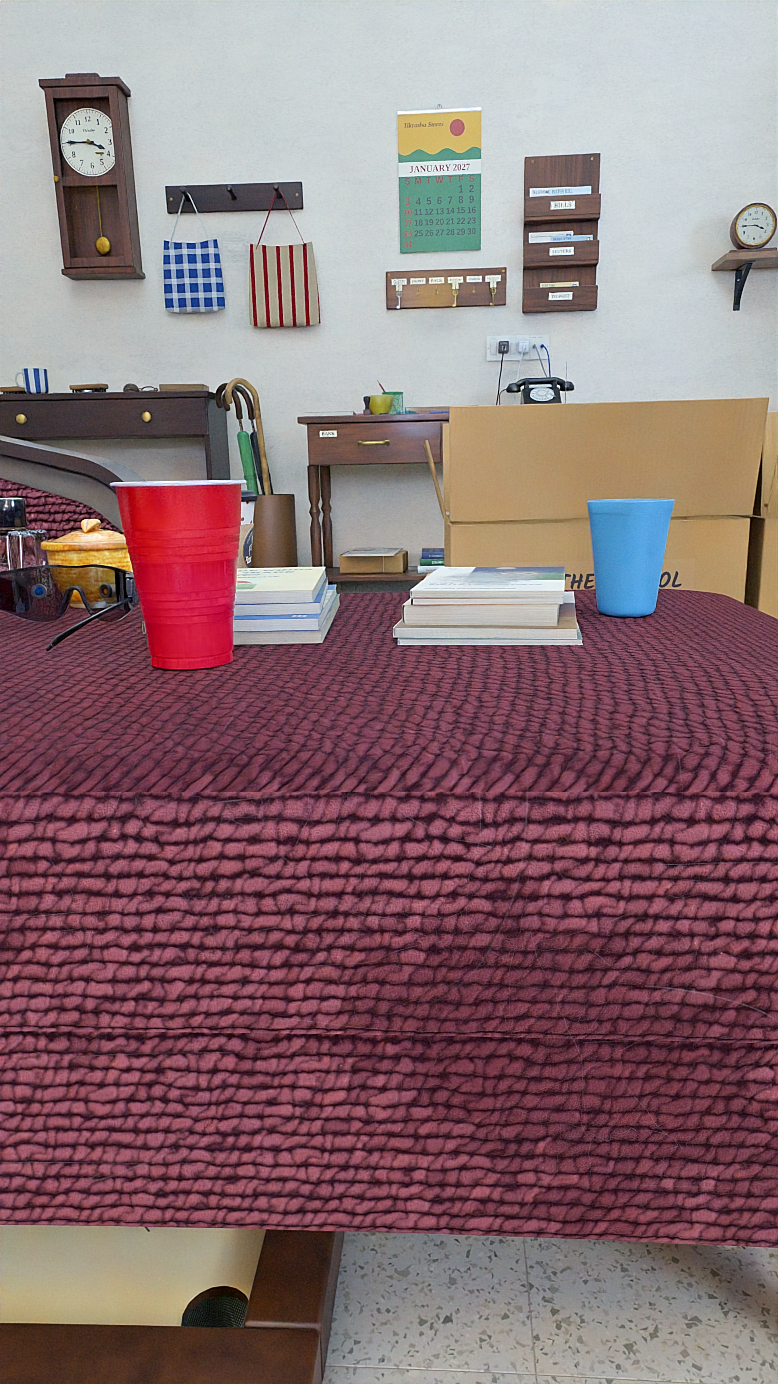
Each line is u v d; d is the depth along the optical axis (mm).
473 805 484
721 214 3431
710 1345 629
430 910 490
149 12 3393
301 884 491
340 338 3606
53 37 3430
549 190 3435
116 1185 551
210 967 505
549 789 485
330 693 590
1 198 3565
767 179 3398
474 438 1211
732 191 3412
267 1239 660
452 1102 525
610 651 673
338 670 637
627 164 3412
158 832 492
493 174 3444
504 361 3590
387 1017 506
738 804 476
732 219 3433
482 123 3408
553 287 3463
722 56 3319
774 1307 656
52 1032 531
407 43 3365
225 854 490
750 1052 507
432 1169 536
